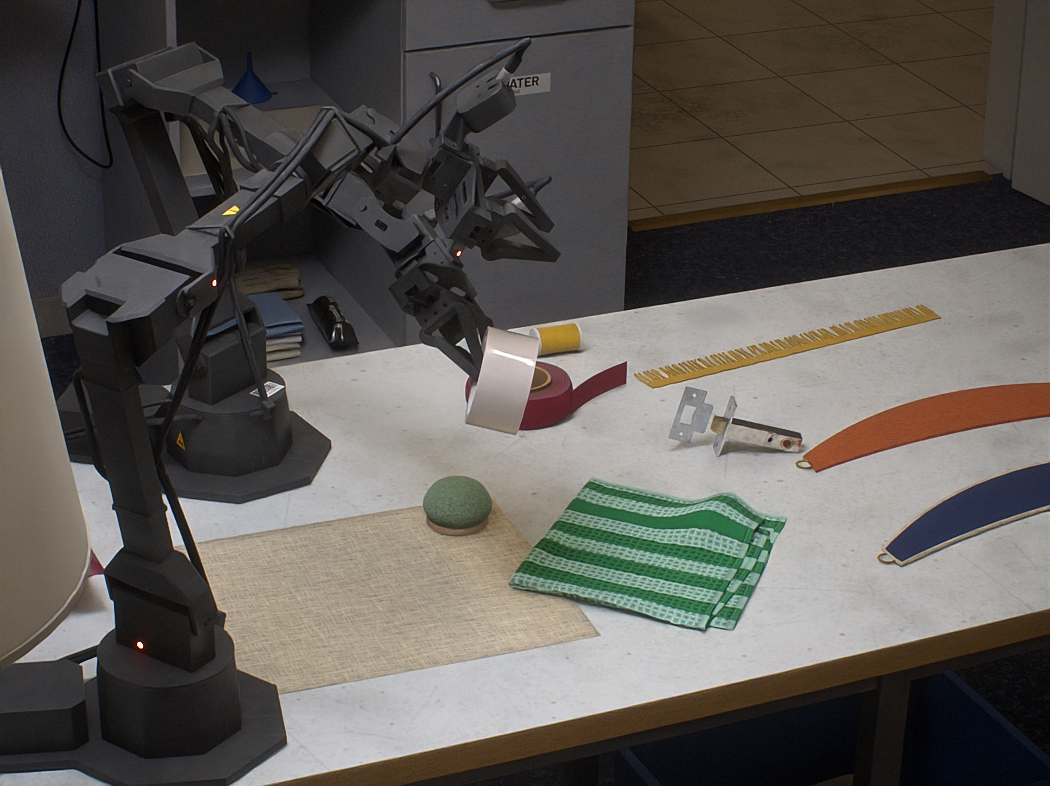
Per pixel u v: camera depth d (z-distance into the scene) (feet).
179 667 7.449
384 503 8.944
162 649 7.461
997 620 8.313
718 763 11.333
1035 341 10.248
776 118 19.931
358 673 7.954
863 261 17.456
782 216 18.138
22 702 7.423
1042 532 8.844
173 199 8.920
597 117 15.072
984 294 10.652
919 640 8.206
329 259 16.276
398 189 7.697
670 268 17.272
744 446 9.382
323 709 7.776
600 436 9.431
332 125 7.475
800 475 9.190
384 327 15.486
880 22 22.188
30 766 7.413
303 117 15.417
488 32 14.558
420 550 8.648
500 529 8.788
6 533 4.884
